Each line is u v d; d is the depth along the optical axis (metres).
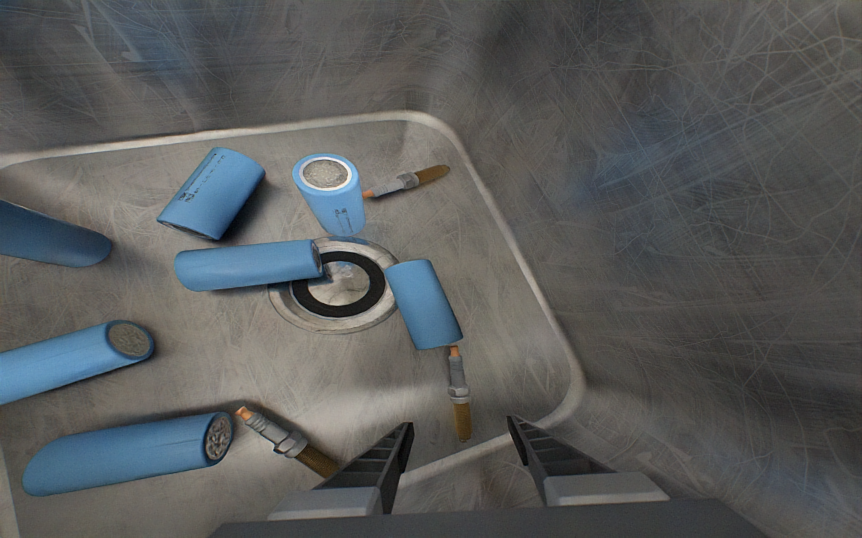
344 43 0.181
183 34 0.154
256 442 0.175
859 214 0.082
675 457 0.140
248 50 0.170
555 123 0.160
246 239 0.203
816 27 0.077
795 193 0.091
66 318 0.174
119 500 0.158
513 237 0.234
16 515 0.150
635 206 0.138
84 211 0.190
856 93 0.075
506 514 0.069
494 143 0.213
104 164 0.200
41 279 0.177
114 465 0.137
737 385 0.127
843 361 0.096
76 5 0.132
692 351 0.140
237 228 0.204
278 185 0.216
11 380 0.139
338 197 0.151
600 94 0.133
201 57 0.166
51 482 0.132
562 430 0.194
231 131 0.219
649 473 0.139
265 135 0.225
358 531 0.068
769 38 0.084
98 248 0.179
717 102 0.099
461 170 0.246
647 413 0.165
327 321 0.197
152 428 0.149
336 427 0.184
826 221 0.088
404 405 0.194
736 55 0.091
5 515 0.149
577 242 0.178
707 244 0.117
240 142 0.220
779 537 0.098
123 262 0.187
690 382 0.146
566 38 0.137
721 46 0.093
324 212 0.169
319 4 0.157
